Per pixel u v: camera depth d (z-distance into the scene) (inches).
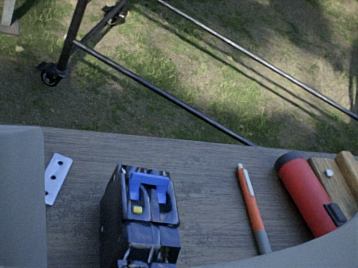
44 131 19.89
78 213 18.04
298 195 22.37
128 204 15.86
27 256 4.16
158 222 15.89
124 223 15.52
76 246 17.14
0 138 3.42
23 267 4.05
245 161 23.82
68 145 19.93
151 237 15.58
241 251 20.05
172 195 16.91
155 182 16.71
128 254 15.25
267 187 23.25
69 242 17.13
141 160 21.05
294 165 23.02
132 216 15.59
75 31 56.36
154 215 15.99
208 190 21.53
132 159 20.87
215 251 19.50
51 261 16.40
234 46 72.27
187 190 21.02
